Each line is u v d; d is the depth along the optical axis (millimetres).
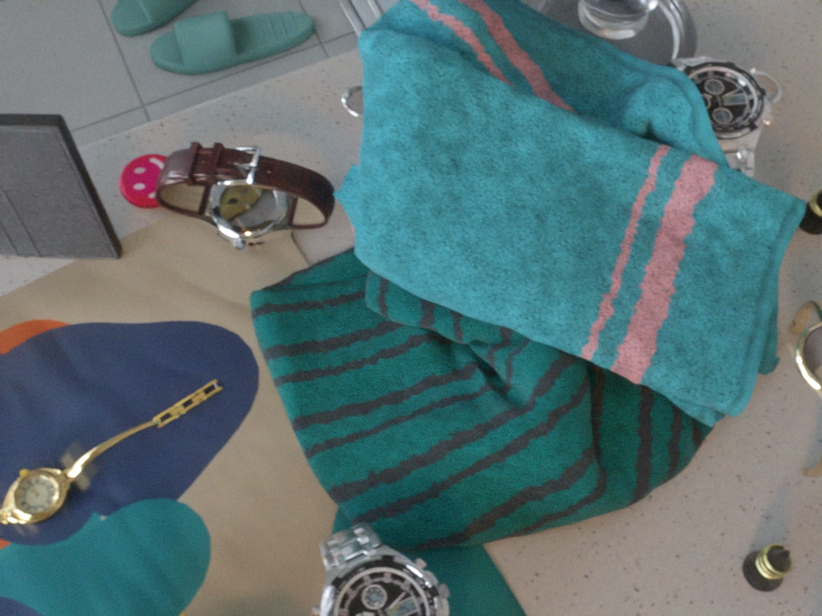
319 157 569
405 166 480
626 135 501
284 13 1743
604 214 490
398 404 487
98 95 1700
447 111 491
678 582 469
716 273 492
